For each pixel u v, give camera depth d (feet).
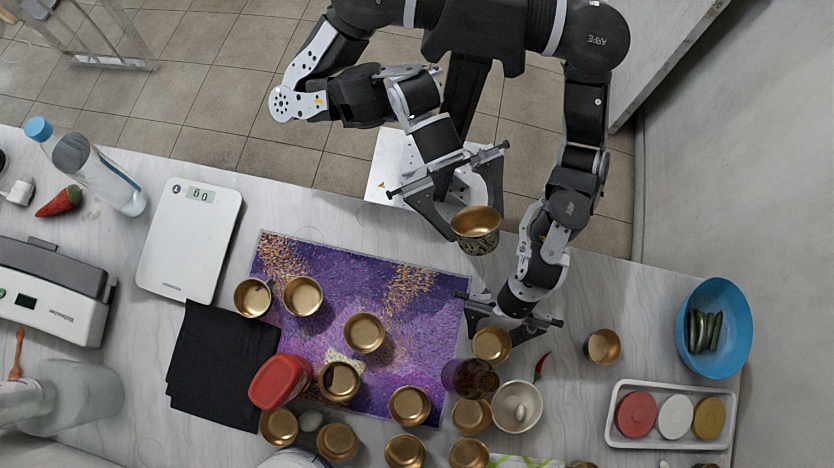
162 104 5.771
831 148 2.481
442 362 2.381
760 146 3.263
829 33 2.655
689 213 4.436
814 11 2.807
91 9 6.239
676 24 4.177
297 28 6.281
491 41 1.810
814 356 2.313
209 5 6.352
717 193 3.922
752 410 2.716
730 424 2.303
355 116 2.019
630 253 5.679
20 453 1.824
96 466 1.913
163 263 2.344
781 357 2.580
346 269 2.483
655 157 5.502
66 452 1.951
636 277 2.607
